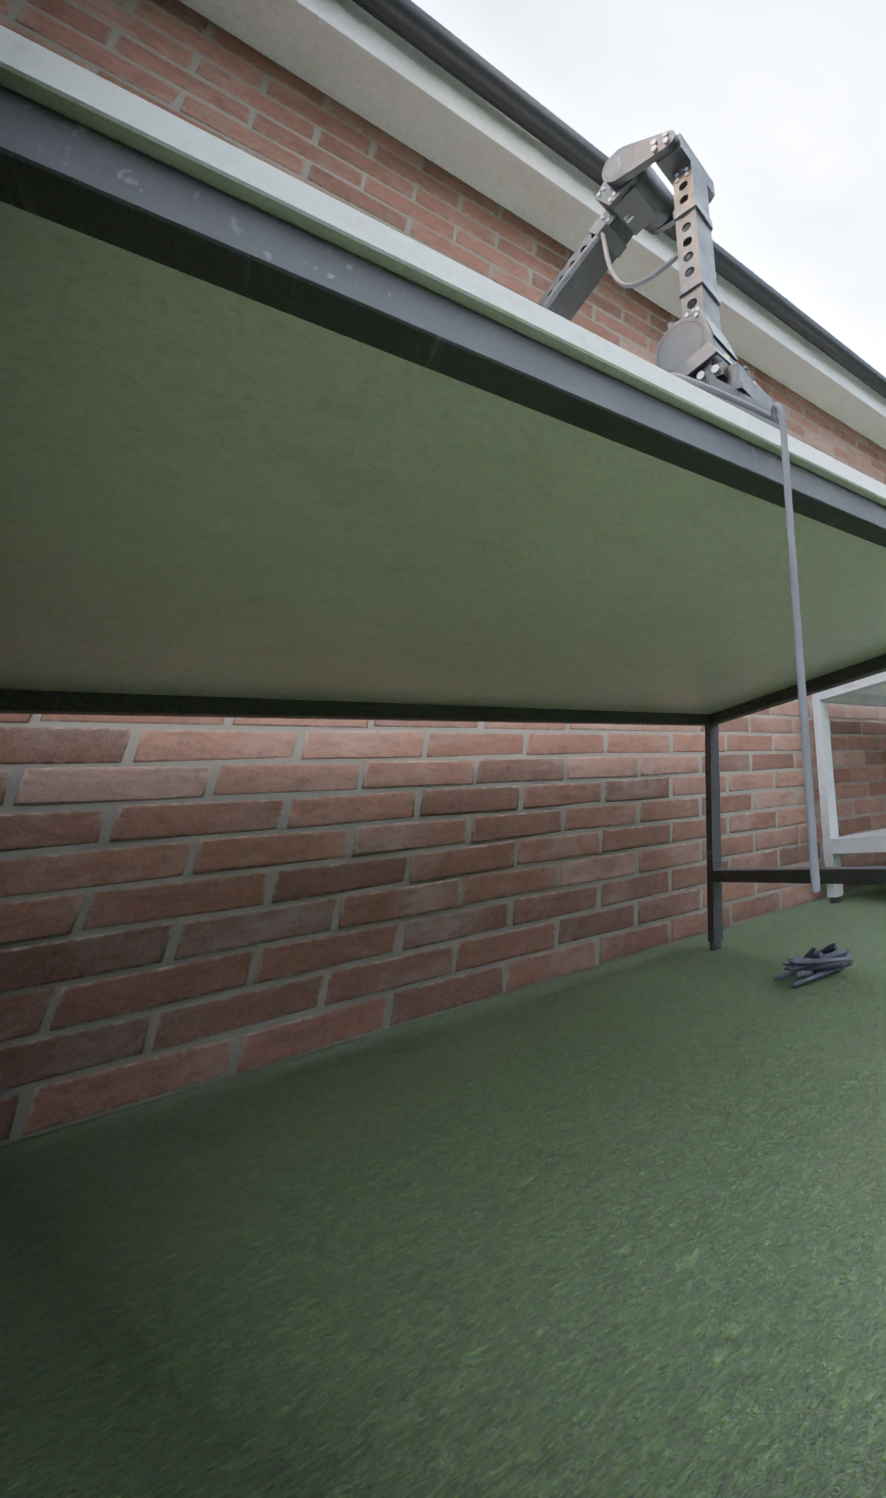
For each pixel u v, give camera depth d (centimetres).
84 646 74.1
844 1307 41.1
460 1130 73.8
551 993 133.4
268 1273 51.8
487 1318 43.9
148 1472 35.5
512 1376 38.9
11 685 84.4
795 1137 63.1
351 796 126.1
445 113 171.5
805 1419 33.9
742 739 212.3
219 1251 55.7
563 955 148.5
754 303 262.0
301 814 119.4
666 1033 99.0
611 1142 66.6
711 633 99.6
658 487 54.5
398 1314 45.4
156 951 100.8
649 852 173.4
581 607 81.2
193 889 105.9
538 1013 119.3
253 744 116.9
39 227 27.3
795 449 52.3
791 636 107.0
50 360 34.2
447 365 34.1
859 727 266.1
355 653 88.4
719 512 60.4
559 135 188.6
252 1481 34.2
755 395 58.3
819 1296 42.3
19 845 93.7
